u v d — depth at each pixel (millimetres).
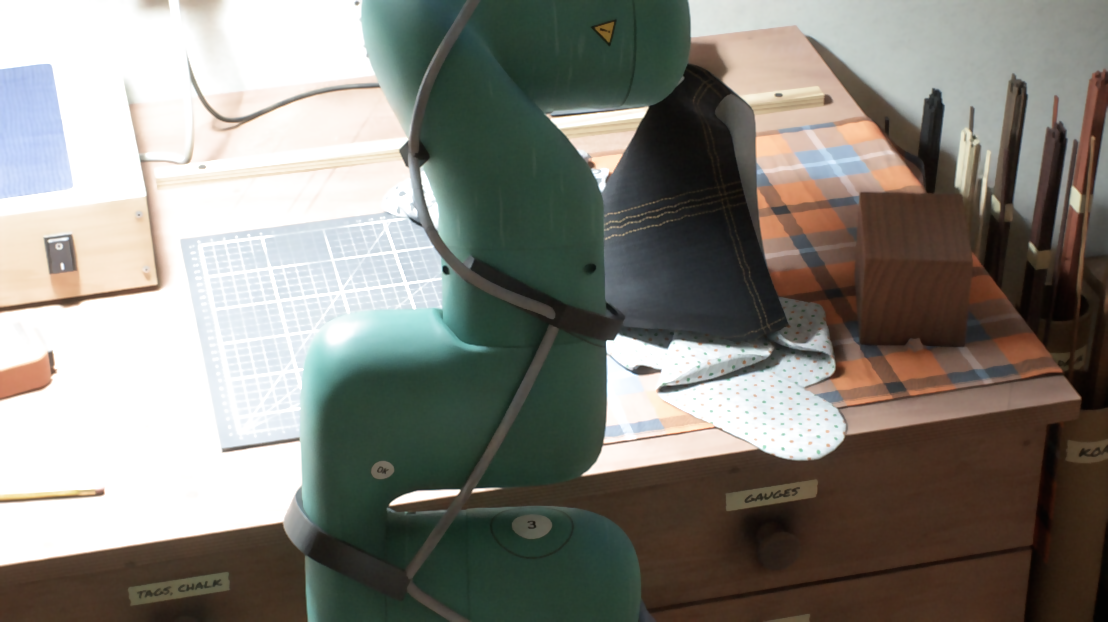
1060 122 2134
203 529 1562
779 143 2007
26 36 2049
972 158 2111
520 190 1147
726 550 1693
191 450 1639
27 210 1757
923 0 2242
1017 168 2235
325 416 1161
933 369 1707
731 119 1698
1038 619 2404
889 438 1654
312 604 1193
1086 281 2443
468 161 1148
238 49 2103
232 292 1811
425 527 1202
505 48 1185
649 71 1214
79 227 1774
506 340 1161
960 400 1676
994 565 1763
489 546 1190
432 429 1161
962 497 1719
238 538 1567
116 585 1582
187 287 1825
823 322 1741
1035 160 2371
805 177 1955
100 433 1659
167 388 1706
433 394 1159
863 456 1677
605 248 1709
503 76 1152
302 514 1182
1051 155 2134
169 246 1879
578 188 1161
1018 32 2286
